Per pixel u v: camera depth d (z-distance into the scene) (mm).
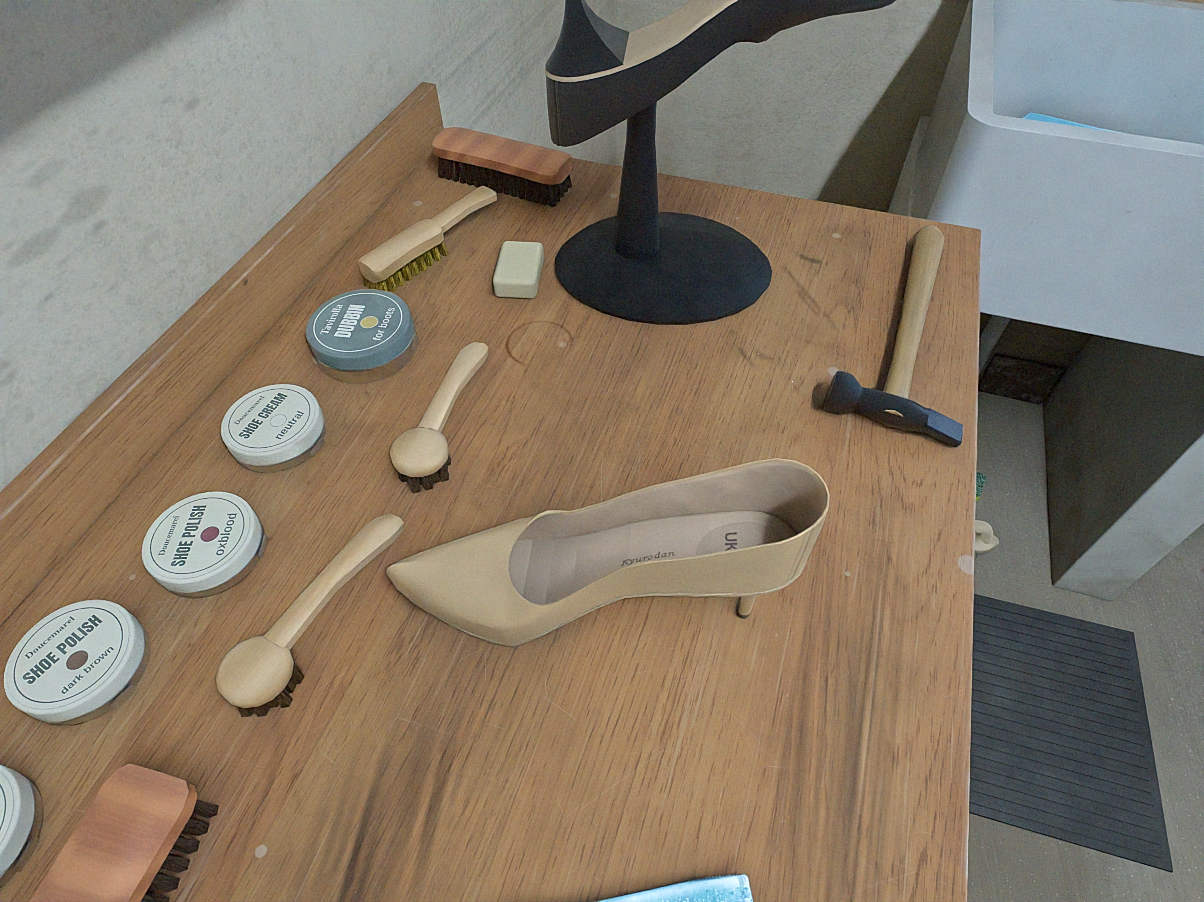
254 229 640
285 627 444
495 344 642
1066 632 1398
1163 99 1114
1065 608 1436
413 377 617
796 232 741
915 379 612
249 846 398
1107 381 1453
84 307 505
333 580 467
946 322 656
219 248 607
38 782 419
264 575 501
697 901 370
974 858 1168
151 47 505
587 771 421
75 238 487
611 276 666
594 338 646
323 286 692
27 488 474
